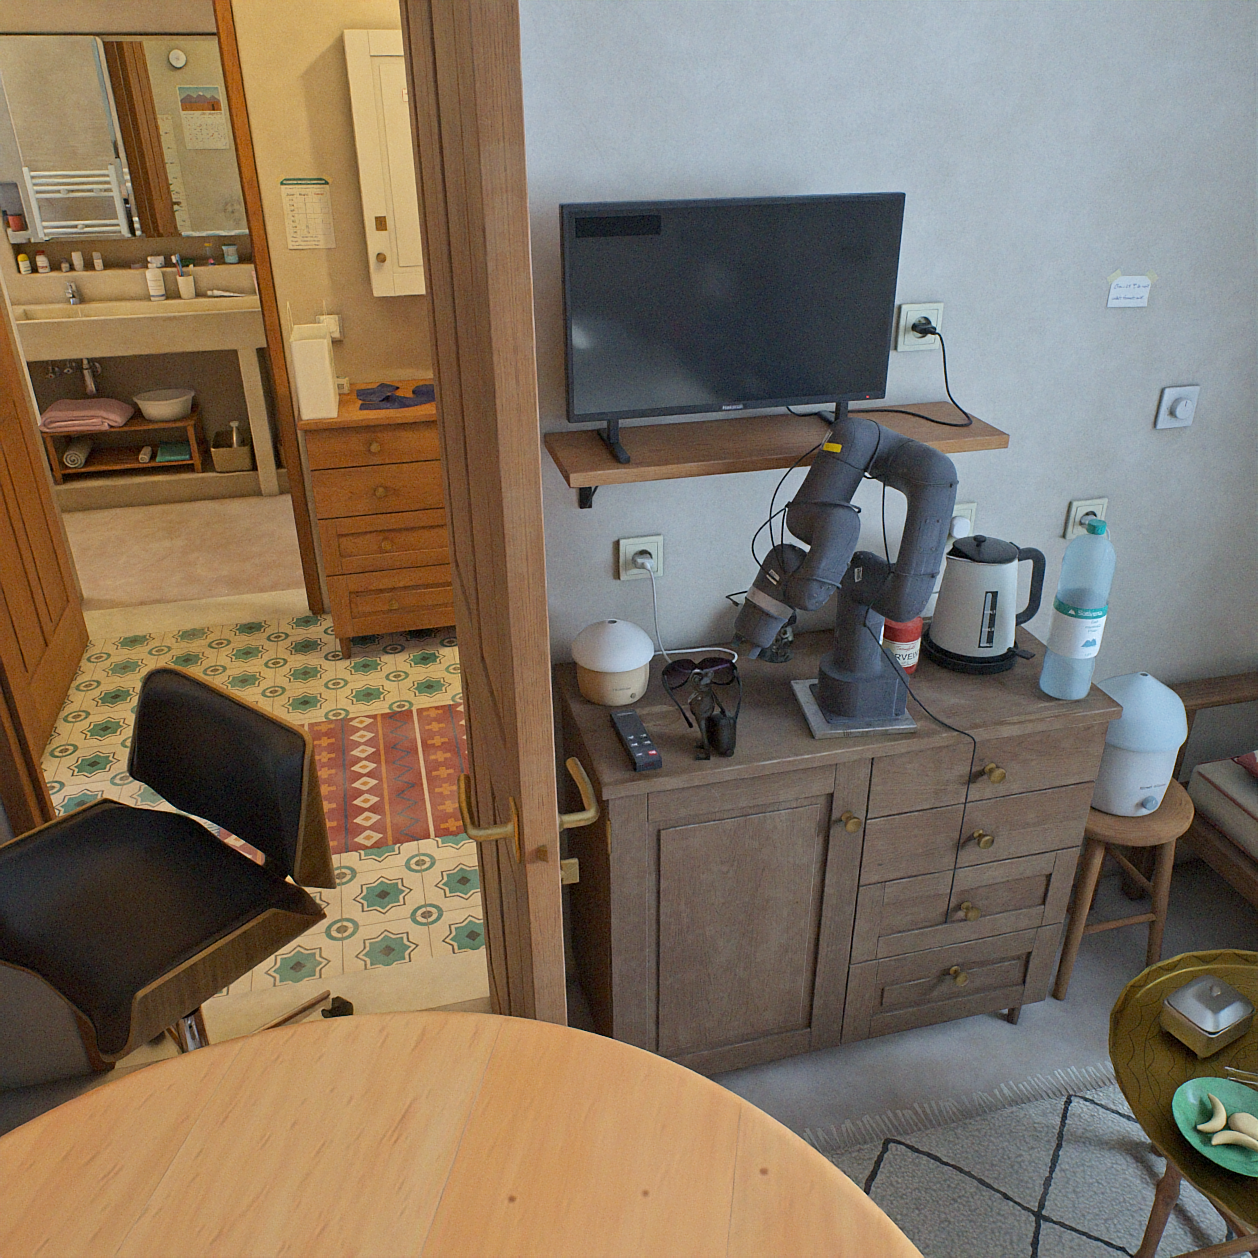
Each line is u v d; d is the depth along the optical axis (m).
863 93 1.743
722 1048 2.072
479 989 2.426
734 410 1.795
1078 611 1.850
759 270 1.698
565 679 2.012
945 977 2.145
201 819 2.978
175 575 4.409
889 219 1.714
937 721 1.873
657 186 1.728
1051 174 1.883
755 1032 2.085
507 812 1.374
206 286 5.107
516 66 0.868
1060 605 1.872
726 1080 2.207
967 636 2.005
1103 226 1.951
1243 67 1.883
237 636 3.935
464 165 1.020
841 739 1.829
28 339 4.662
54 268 5.036
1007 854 2.028
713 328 1.721
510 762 1.253
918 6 1.705
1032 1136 2.076
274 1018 2.355
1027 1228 1.914
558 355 1.809
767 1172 1.027
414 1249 0.962
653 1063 1.140
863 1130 2.099
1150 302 2.044
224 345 4.868
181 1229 0.980
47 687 3.369
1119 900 2.674
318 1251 0.961
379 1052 1.154
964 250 1.905
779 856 1.890
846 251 1.720
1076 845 2.065
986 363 2.015
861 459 1.638
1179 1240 1.892
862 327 1.784
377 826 2.940
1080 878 2.284
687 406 1.770
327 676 3.674
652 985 1.960
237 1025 2.338
